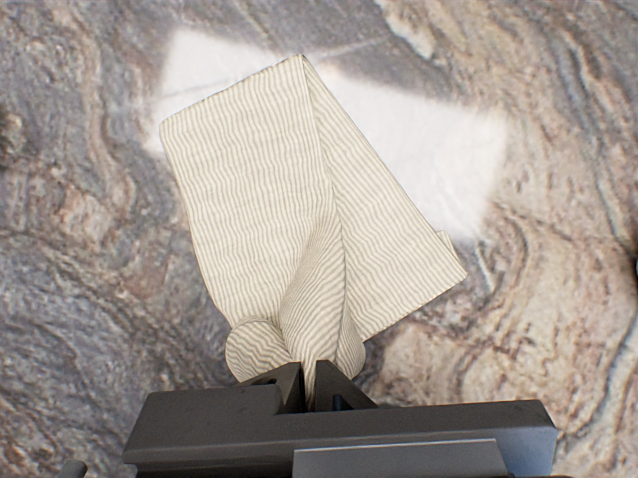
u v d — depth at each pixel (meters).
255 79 0.215
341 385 0.140
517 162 0.228
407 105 0.227
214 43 0.228
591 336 0.234
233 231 0.229
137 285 0.238
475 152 0.228
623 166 0.226
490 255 0.232
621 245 0.229
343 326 0.171
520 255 0.231
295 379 0.133
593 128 0.225
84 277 0.239
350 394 0.136
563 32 0.222
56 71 0.231
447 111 0.227
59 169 0.235
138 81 0.230
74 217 0.237
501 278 0.233
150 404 0.105
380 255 0.228
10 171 0.236
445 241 0.228
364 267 0.228
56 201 0.236
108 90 0.231
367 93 0.227
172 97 0.230
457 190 0.230
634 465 0.238
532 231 0.230
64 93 0.232
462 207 0.230
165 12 0.227
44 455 0.247
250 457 0.099
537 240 0.230
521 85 0.225
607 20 0.221
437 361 0.237
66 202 0.236
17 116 0.233
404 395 0.239
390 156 0.229
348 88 0.227
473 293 0.234
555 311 0.233
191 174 0.226
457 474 0.085
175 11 0.227
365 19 0.224
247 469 0.099
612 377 0.235
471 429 0.091
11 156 0.235
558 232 0.230
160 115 0.231
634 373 0.234
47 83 0.232
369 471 0.087
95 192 0.235
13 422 0.246
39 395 0.245
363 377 0.239
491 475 0.084
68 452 0.247
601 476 0.239
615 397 0.236
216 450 0.094
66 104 0.232
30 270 0.240
